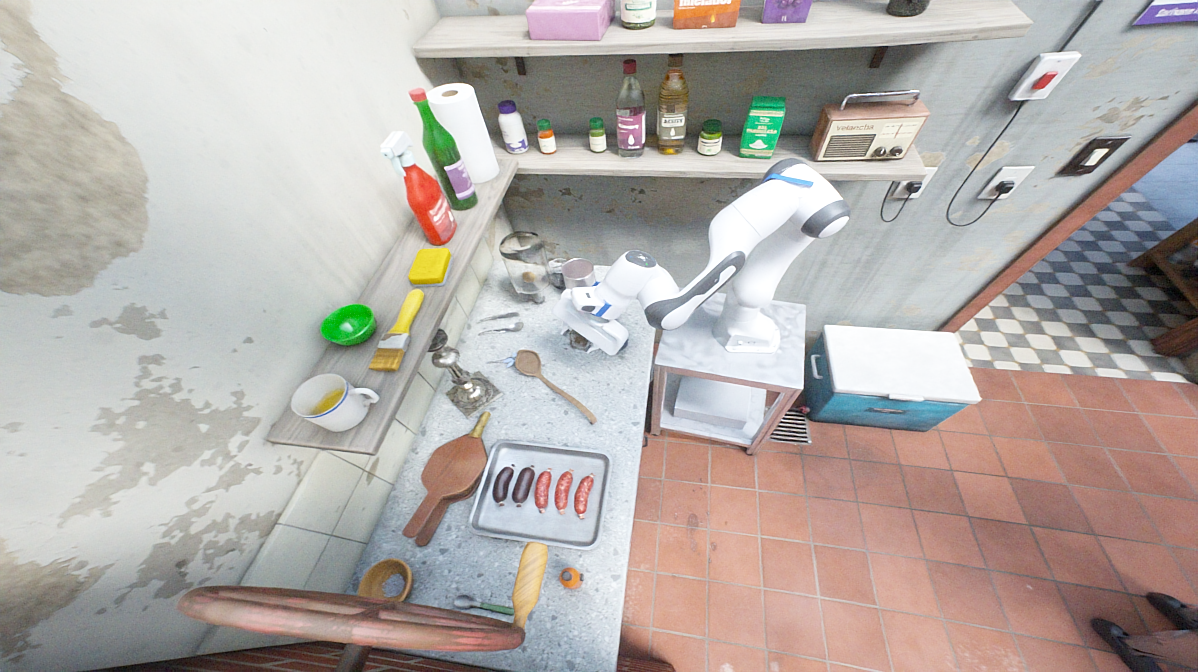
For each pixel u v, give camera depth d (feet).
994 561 5.539
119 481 1.885
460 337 4.654
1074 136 4.015
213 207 2.132
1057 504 5.893
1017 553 5.579
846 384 5.838
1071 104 3.805
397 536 3.452
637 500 6.273
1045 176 4.347
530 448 3.782
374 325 2.815
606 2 3.260
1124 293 7.897
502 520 3.462
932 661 5.001
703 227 5.468
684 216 5.361
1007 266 5.316
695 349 4.968
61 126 1.641
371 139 3.140
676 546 5.866
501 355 4.471
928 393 5.676
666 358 4.922
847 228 5.171
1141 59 3.512
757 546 5.798
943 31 2.919
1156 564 5.459
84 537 1.805
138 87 1.840
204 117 2.072
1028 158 4.218
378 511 3.527
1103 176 4.292
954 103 3.885
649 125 4.422
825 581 5.507
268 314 2.458
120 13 1.784
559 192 5.312
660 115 3.902
